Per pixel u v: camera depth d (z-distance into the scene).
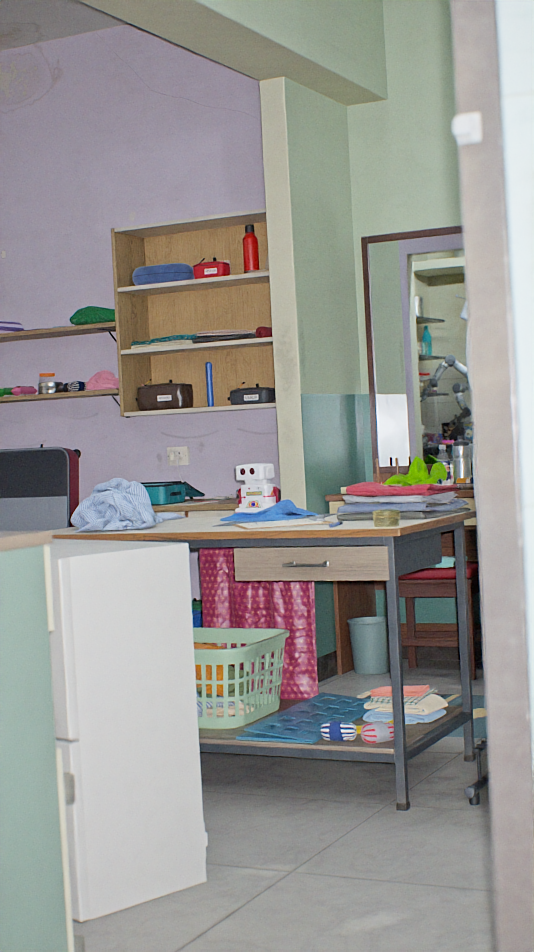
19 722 2.309
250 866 3.257
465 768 4.084
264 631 4.370
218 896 3.053
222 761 4.340
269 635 4.362
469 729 4.157
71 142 6.741
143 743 3.042
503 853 1.580
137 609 3.037
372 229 6.081
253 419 6.378
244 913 2.934
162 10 4.597
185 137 6.465
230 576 4.572
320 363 5.758
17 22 6.448
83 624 2.938
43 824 2.357
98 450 6.753
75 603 2.925
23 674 2.324
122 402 6.362
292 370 5.586
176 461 6.528
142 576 3.048
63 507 6.694
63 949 2.393
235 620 4.558
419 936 2.744
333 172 5.950
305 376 5.623
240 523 4.090
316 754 3.768
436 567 5.518
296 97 5.642
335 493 5.824
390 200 6.038
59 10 6.306
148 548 3.061
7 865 2.265
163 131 6.515
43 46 6.787
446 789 3.858
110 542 3.286
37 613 2.365
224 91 6.365
